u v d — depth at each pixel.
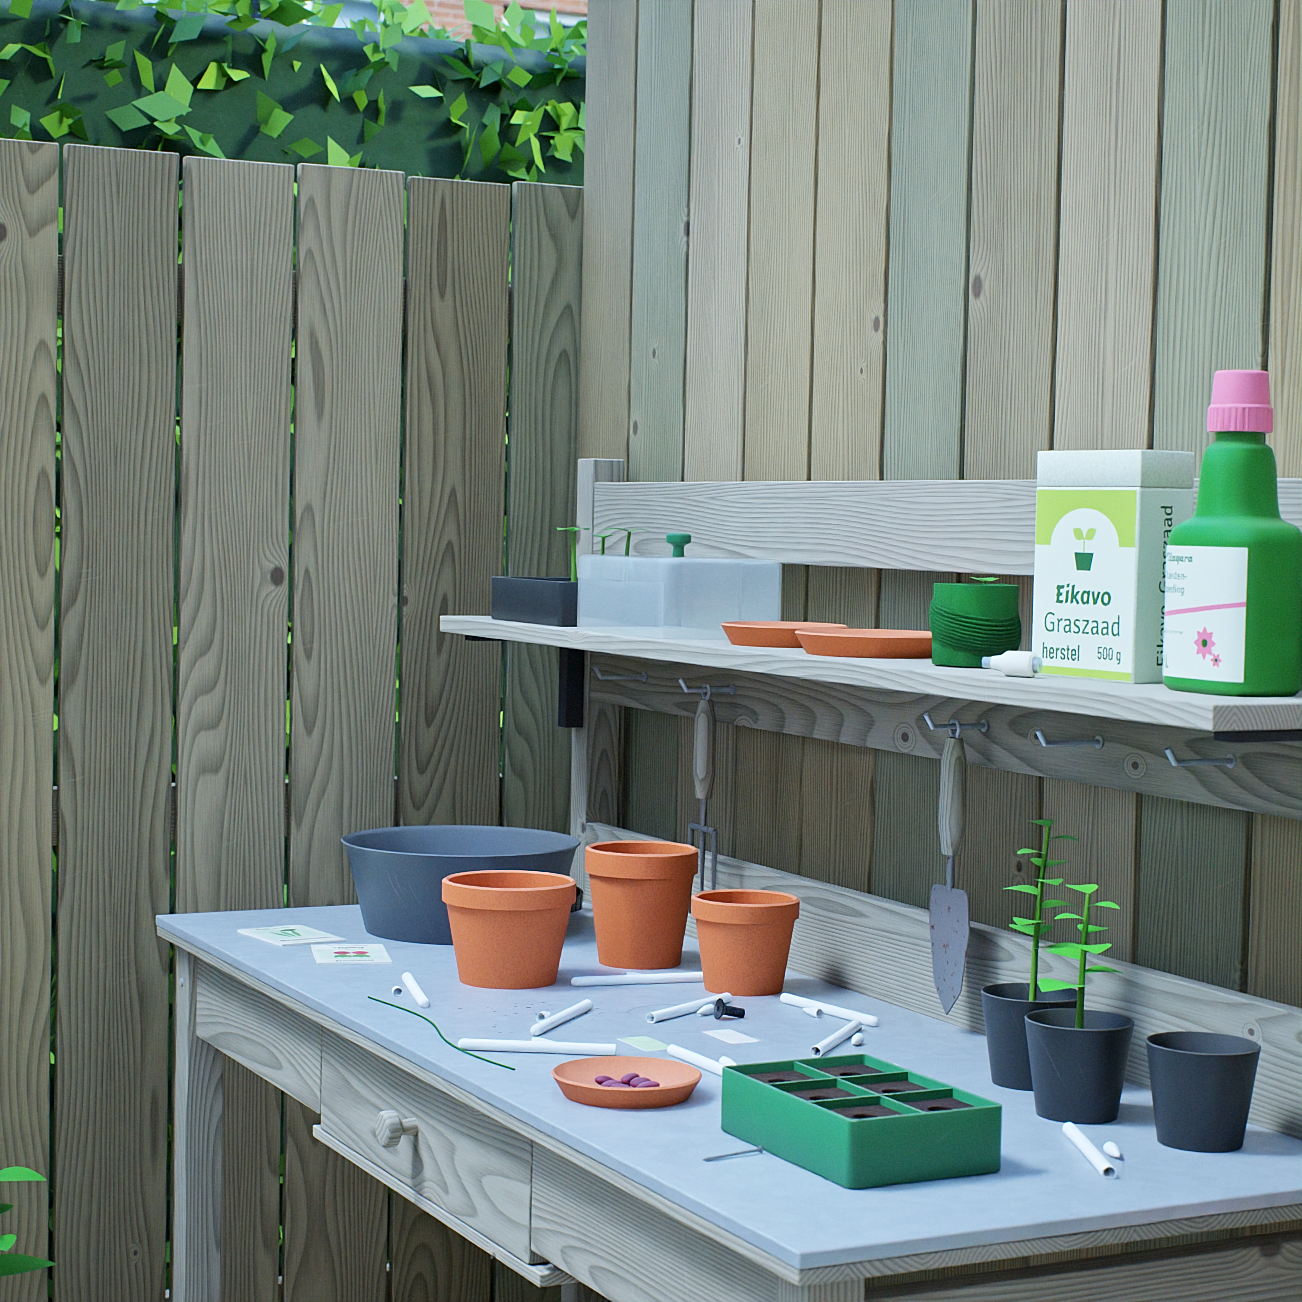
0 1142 3.108
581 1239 2.076
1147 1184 1.900
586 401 3.379
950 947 2.439
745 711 2.869
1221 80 2.233
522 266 3.356
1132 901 2.350
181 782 3.186
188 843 3.194
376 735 3.300
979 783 2.569
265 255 3.197
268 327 3.204
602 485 3.193
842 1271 1.720
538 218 3.363
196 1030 3.016
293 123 3.910
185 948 2.952
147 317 3.134
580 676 3.233
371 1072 2.500
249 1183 3.255
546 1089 2.172
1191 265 2.270
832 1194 1.852
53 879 3.806
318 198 3.225
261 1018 2.801
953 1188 1.876
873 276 2.743
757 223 2.968
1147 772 2.228
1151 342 2.324
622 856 2.738
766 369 2.950
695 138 3.103
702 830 2.880
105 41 3.773
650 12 3.209
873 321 2.743
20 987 3.108
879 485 2.616
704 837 2.884
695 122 3.103
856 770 2.778
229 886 3.221
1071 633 2.144
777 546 2.803
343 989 2.607
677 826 3.152
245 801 3.225
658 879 2.742
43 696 3.102
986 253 2.554
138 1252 3.194
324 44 3.941
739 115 3.005
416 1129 2.390
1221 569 1.948
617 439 3.297
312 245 3.225
